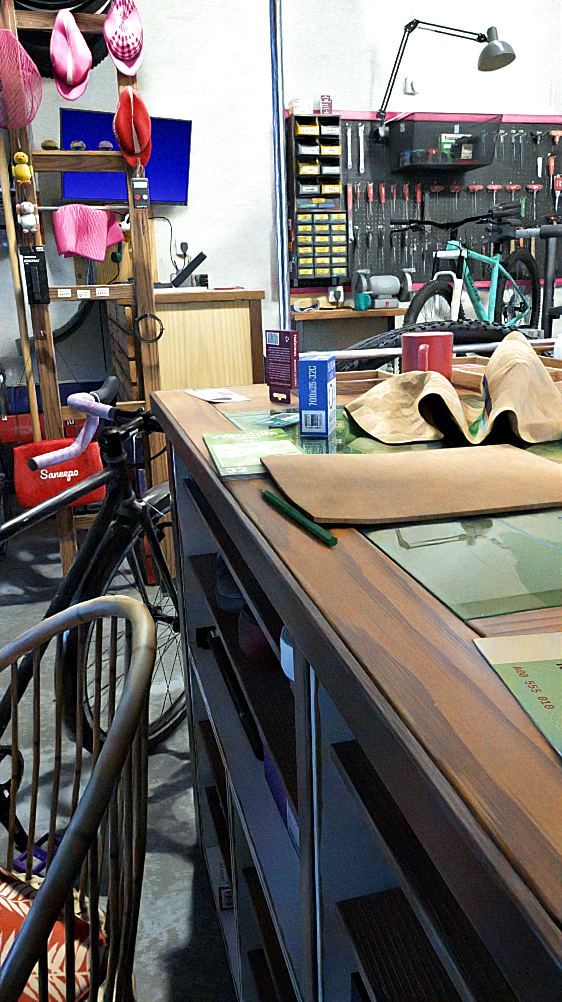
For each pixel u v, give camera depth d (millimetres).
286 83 4168
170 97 4039
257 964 1107
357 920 576
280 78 1302
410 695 349
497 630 410
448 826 275
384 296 4455
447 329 1518
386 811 480
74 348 4255
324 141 4231
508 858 252
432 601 449
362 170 4377
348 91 4262
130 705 734
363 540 557
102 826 972
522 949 231
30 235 2449
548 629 409
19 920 836
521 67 4474
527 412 901
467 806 278
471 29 4343
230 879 1266
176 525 1355
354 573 496
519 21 4400
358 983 586
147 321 2614
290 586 479
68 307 4189
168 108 4051
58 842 1475
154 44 3953
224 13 3998
